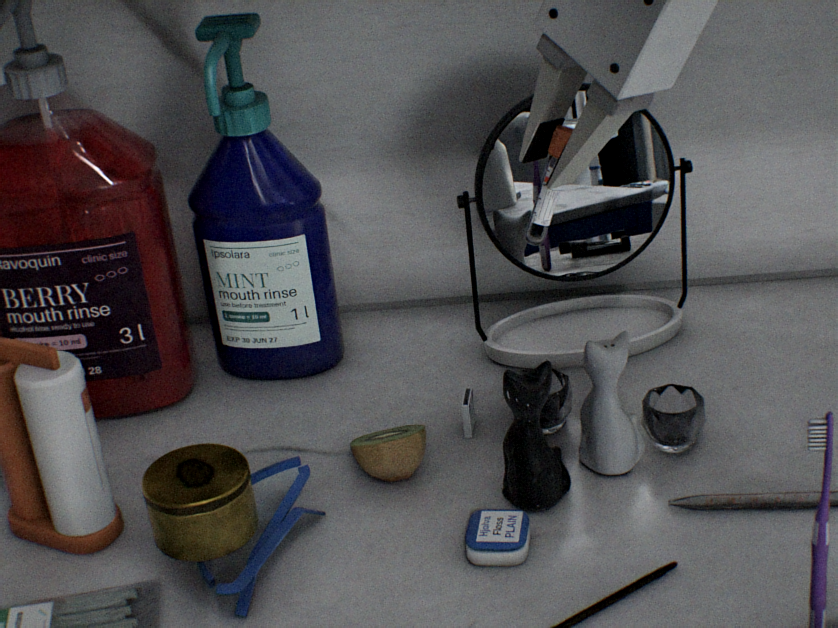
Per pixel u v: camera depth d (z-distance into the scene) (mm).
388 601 1055
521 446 1113
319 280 1295
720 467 1158
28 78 1183
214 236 1271
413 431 1170
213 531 1032
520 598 1045
